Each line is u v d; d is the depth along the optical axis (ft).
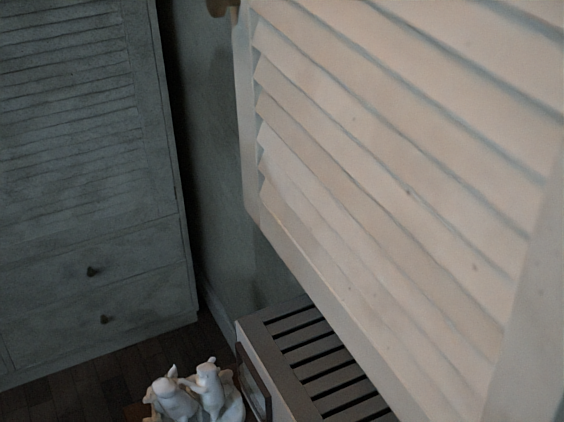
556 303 1.091
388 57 1.349
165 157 5.711
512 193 1.137
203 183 6.064
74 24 4.752
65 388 6.478
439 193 1.338
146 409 2.942
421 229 1.437
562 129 0.969
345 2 1.476
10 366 6.227
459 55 1.192
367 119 1.534
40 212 5.471
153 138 5.551
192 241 7.295
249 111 2.185
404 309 1.596
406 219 1.476
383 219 1.607
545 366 1.165
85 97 5.106
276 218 2.263
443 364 1.545
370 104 1.458
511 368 1.260
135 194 5.806
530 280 1.134
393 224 1.577
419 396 1.665
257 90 2.108
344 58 1.543
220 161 5.333
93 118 5.236
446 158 1.266
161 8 5.611
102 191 5.647
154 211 5.982
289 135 1.965
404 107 1.368
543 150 1.039
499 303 1.258
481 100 1.145
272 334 2.631
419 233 1.441
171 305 6.744
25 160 5.163
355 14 1.444
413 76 1.286
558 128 1.019
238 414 2.822
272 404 2.524
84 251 5.876
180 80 5.735
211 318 7.186
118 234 5.940
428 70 1.254
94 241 5.864
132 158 5.575
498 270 1.264
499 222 1.212
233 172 5.091
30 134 5.069
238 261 5.738
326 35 1.606
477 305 1.358
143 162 5.662
